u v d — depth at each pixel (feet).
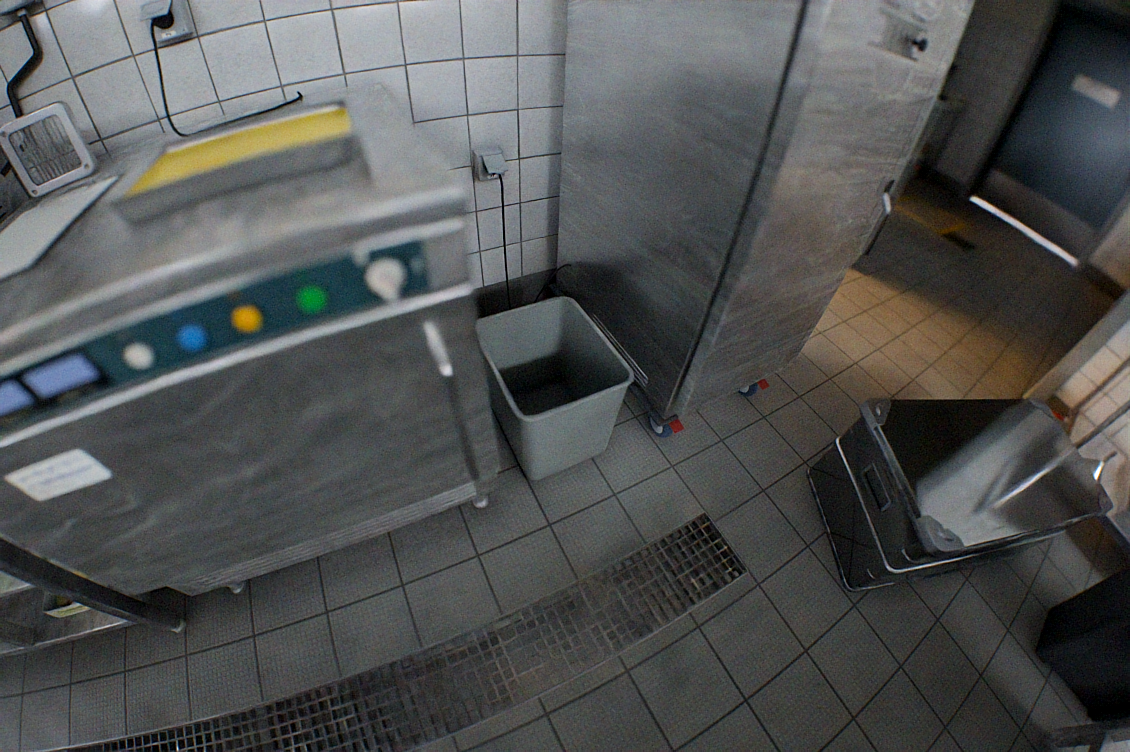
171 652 2.270
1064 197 8.272
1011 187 9.741
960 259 7.402
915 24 1.415
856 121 1.769
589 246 3.810
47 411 0.938
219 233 1.054
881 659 2.463
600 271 3.773
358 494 2.063
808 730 2.175
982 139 9.525
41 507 1.097
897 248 7.366
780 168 1.781
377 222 1.166
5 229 1.239
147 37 1.811
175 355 1.105
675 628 2.765
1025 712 1.904
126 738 1.739
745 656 2.594
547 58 3.293
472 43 2.946
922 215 9.017
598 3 2.431
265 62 2.348
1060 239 8.767
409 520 2.839
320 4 2.260
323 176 1.338
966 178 10.478
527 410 4.176
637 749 2.178
